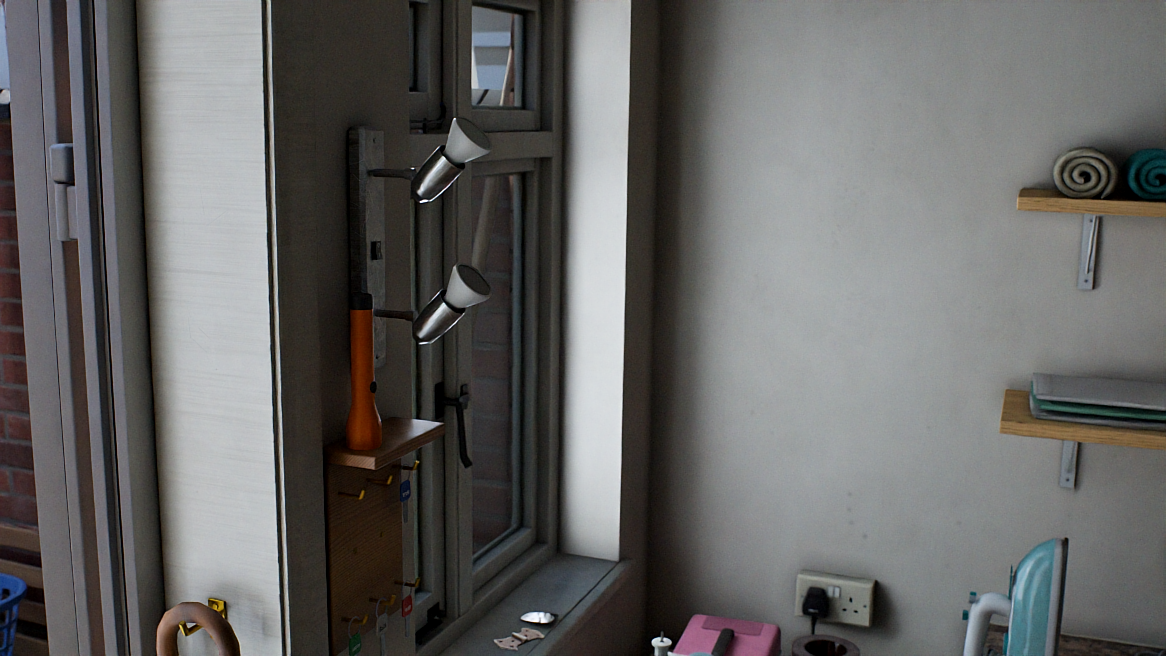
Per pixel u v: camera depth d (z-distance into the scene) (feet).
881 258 7.078
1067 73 6.536
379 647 4.654
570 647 6.697
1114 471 6.781
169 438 4.050
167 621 3.988
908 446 7.198
